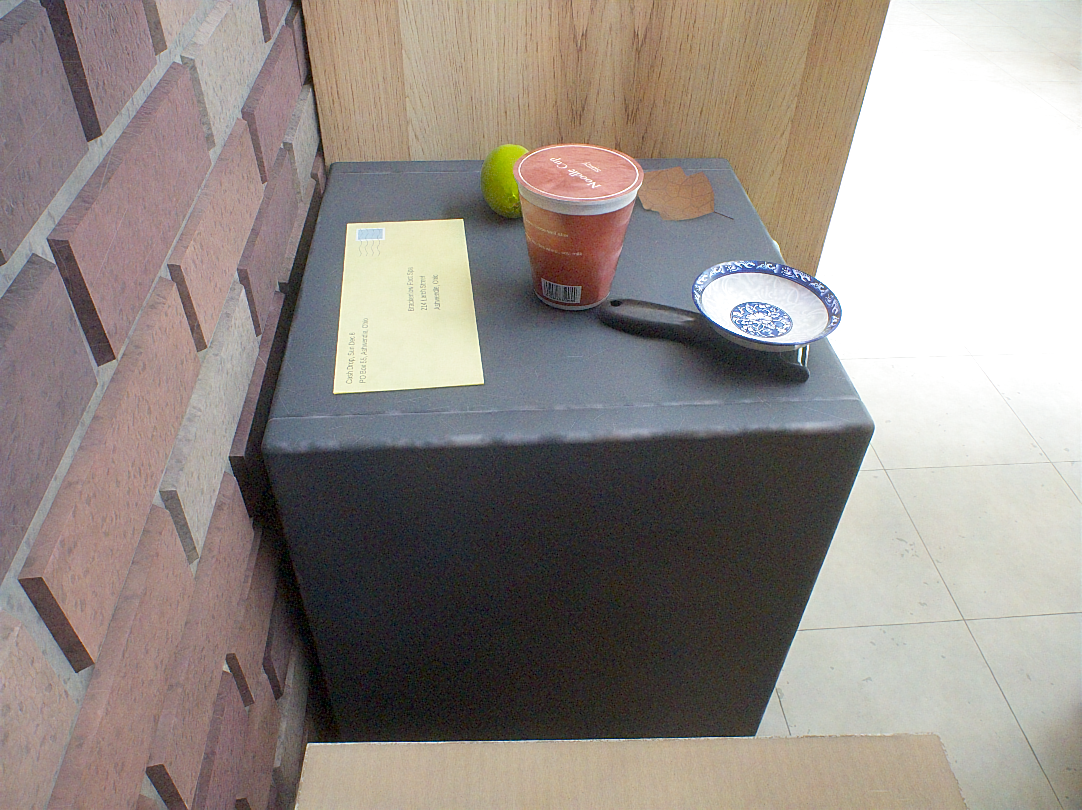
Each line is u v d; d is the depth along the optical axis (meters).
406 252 0.733
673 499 0.613
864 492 1.392
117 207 0.380
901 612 1.213
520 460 0.574
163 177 0.437
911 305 1.815
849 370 1.637
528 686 0.765
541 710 0.795
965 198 2.206
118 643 0.370
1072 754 1.055
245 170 0.602
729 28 0.857
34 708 0.296
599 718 0.814
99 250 0.360
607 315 0.653
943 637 1.183
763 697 0.814
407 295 0.683
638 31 0.852
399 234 0.755
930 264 1.947
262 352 0.650
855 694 1.112
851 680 1.128
